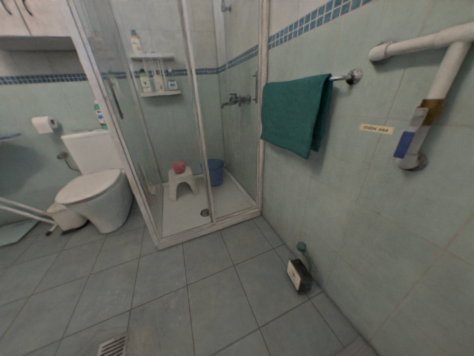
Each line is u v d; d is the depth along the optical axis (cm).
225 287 85.3
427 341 44.7
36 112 125.7
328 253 72.5
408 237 43.9
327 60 54.8
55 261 108.4
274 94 72.8
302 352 62.3
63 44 107.3
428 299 42.6
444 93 31.1
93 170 139.6
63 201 97.4
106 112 69.1
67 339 71.4
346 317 70.4
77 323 76.4
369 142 48.0
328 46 53.5
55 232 133.8
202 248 108.3
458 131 32.6
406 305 47.7
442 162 35.5
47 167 142.0
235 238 113.5
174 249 109.3
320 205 71.1
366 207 52.7
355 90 48.7
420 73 35.8
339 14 48.5
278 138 76.5
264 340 66.1
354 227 58.1
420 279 43.4
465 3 29.0
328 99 53.3
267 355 62.3
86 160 134.6
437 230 38.4
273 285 84.3
